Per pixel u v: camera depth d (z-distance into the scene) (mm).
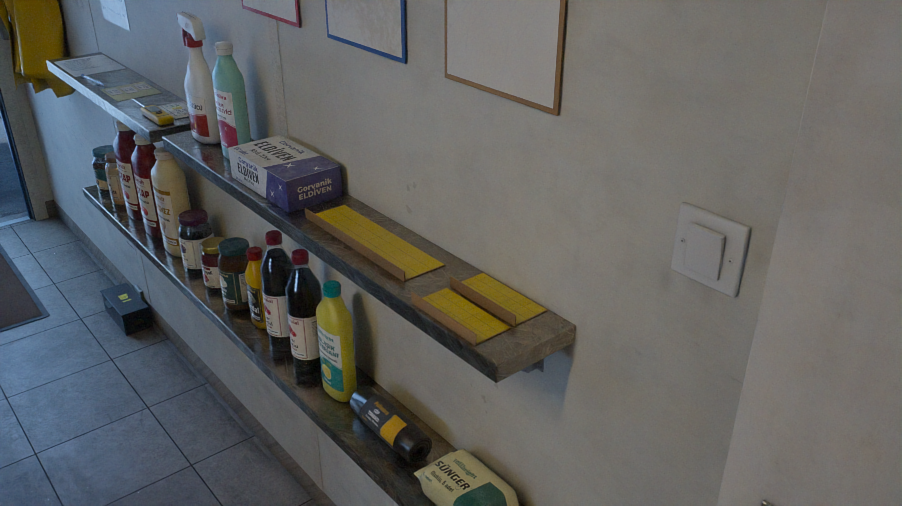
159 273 2659
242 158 1486
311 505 2129
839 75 541
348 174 1464
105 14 2276
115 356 2726
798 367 636
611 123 939
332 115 1445
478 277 1205
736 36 782
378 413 1458
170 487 2186
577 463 1188
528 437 1268
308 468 2102
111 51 2341
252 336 1774
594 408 1120
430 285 1187
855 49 528
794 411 652
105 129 2643
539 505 1302
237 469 2248
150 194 2128
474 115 1131
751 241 839
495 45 1044
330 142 1481
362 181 1432
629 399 1058
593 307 1059
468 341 1058
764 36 759
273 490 2177
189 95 1681
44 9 2612
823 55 545
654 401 1023
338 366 1526
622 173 949
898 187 535
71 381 2602
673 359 975
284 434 2169
